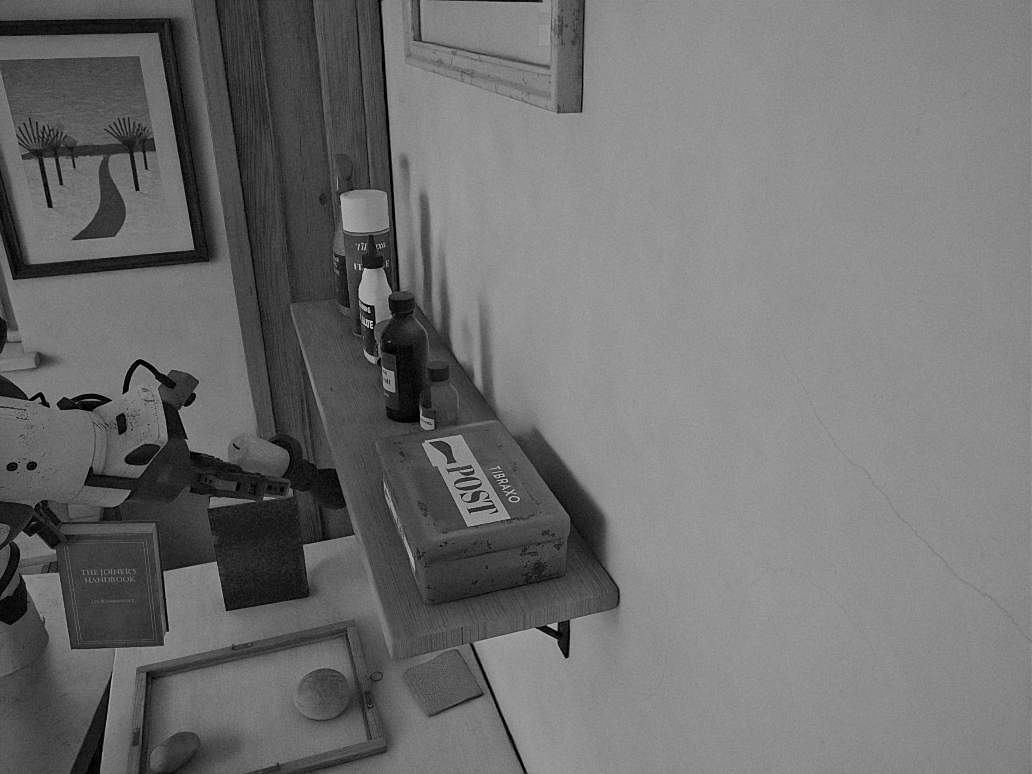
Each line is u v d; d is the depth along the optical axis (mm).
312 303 1413
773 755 528
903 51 351
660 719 688
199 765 1152
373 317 1143
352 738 1191
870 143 376
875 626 418
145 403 789
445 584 706
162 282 2134
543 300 815
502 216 901
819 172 411
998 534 339
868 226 384
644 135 574
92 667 1511
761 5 435
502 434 862
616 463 700
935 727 388
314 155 1416
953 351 348
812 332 433
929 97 341
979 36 315
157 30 1903
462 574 707
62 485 764
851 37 378
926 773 398
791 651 492
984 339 332
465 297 1099
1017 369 320
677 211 546
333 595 1475
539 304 827
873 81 369
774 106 437
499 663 1208
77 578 1180
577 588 732
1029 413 318
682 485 594
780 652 504
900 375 378
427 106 1150
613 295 659
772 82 435
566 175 716
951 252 342
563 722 949
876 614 416
